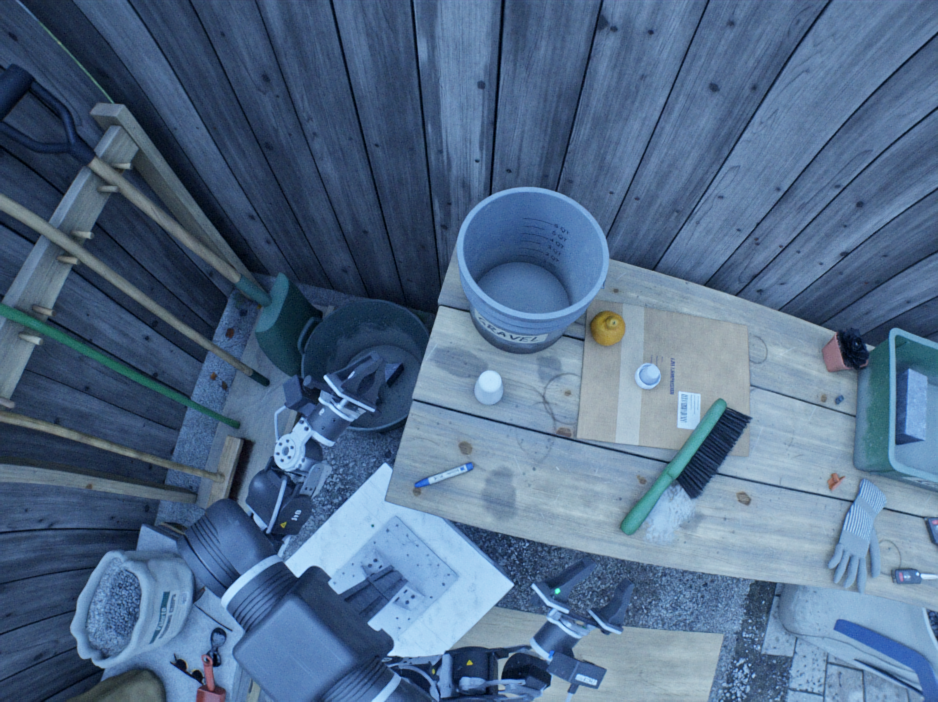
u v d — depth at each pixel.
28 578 1.028
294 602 0.466
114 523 1.350
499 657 0.687
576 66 0.691
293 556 1.193
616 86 0.706
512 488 0.942
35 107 0.807
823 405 0.992
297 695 0.433
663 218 0.994
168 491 1.470
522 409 0.987
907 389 0.917
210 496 1.570
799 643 1.522
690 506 0.929
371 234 1.398
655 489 0.906
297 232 1.485
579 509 0.930
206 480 1.689
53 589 1.107
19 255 0.852
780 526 0.911
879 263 0.846
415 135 0.952
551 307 1.045
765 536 0.906
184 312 1.589
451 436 0.970
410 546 1.199
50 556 1.081
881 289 0.916
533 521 0.923
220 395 1.806
